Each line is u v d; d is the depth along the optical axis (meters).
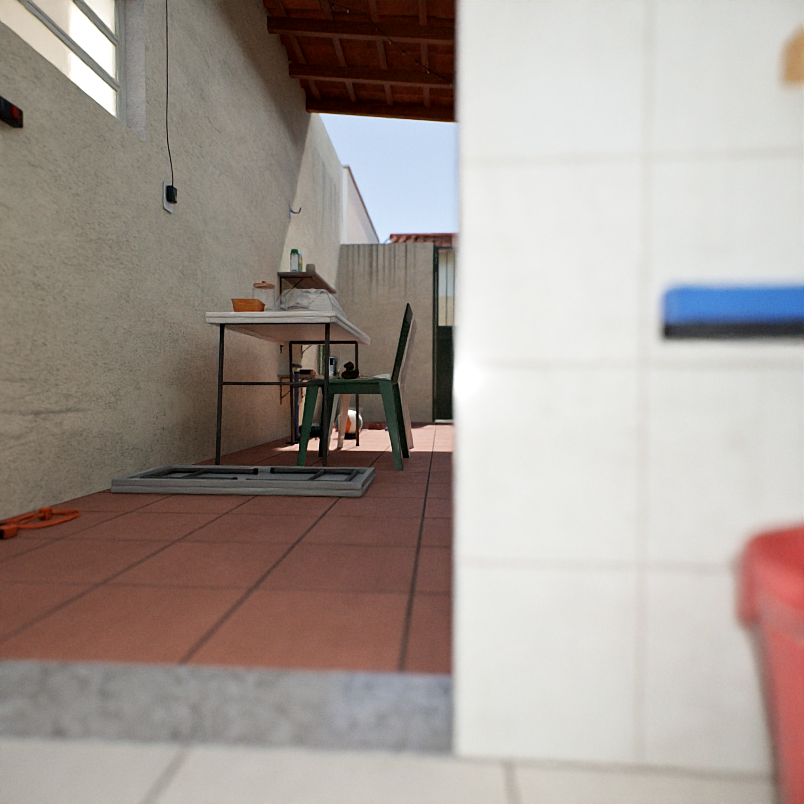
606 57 0.532
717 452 0.532
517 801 0.500
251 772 0.535
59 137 1.801
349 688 0.680
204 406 2.892
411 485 2.159
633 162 0.532
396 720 0.615
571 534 0.543
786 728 0.346
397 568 1.145
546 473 0.544
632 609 0.540
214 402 3.018
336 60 4.415
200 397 2.843
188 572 1.118
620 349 0.536
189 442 2.722
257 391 3.721
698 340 0.494
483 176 0.543
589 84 0.534
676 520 0.535
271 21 3.908
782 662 0.341
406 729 0.599
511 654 0.550
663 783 0.524
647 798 0.505
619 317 0.536
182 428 2.648
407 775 0.531
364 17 3.918
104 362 2.037
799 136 0.521
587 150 0.535
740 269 0.527
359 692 0.671
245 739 0.581
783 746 0.355
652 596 0.538
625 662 0.542
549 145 0.538
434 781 0.523
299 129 4.790
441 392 6.772
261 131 3.788
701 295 0.476
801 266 0.523
